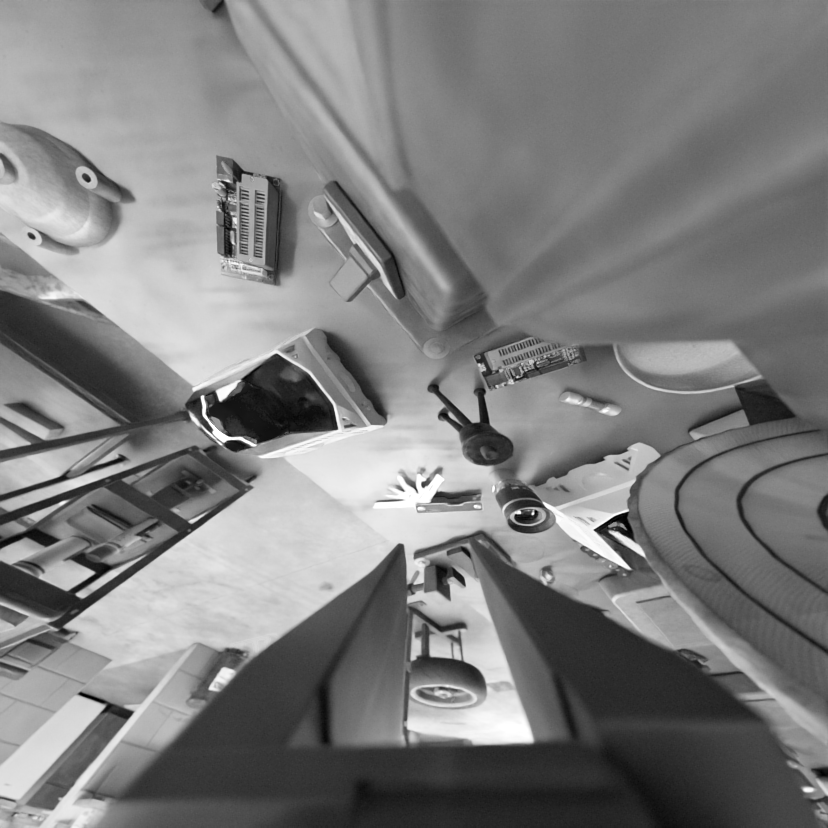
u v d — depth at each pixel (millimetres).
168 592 2080
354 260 127
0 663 2205
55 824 1502
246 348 219
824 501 72
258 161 163
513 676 62
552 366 199
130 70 149
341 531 1581
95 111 158
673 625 302
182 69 147
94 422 1035
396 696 60
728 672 394
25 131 152
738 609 61
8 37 146
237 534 1673
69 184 163
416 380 220
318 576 1817
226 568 1860
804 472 83
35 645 2555
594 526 192
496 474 246
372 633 56
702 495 91
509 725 2815
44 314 1097
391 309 182
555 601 51
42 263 201
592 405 206
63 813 1537
